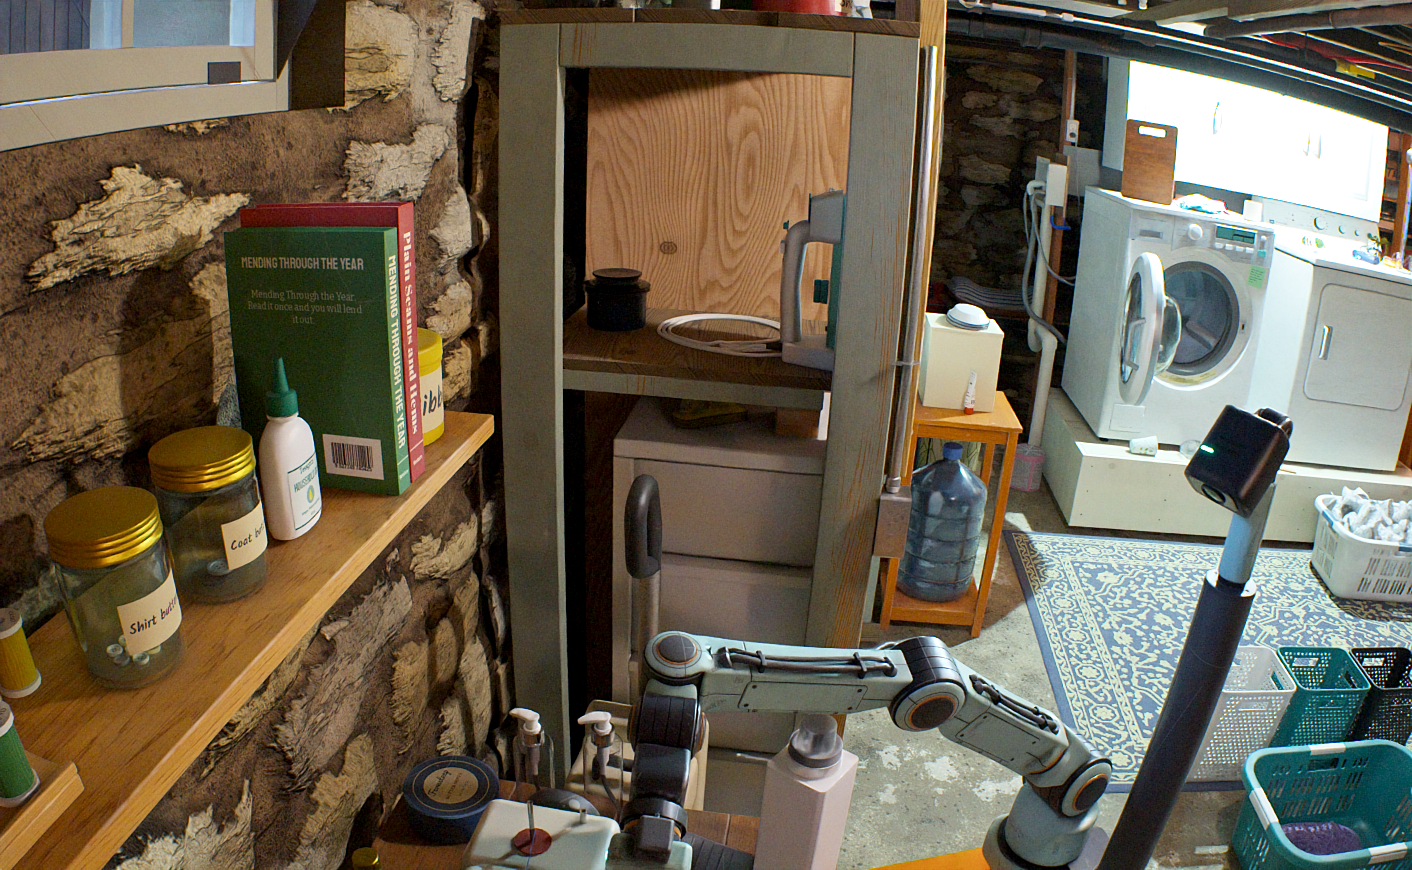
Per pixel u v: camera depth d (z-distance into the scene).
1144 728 2.338
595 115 1.636
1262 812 1.646
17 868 0.315
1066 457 3.669
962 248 5.971
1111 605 2.996
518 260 1.337
